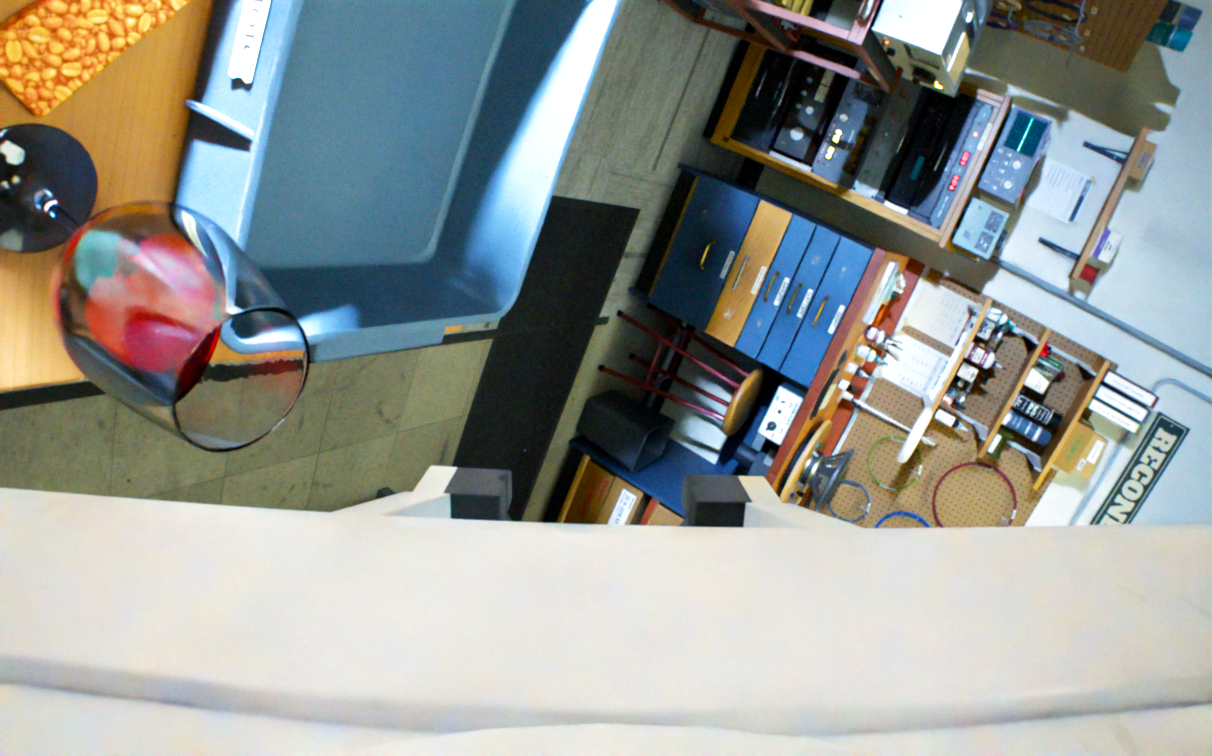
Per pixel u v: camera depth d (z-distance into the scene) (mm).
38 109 328
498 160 623
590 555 76
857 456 3358
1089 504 2890
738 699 53
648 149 2649
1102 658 56
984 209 2477
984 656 58
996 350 2987
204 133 402
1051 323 2877
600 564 74
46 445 1261
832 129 2655
